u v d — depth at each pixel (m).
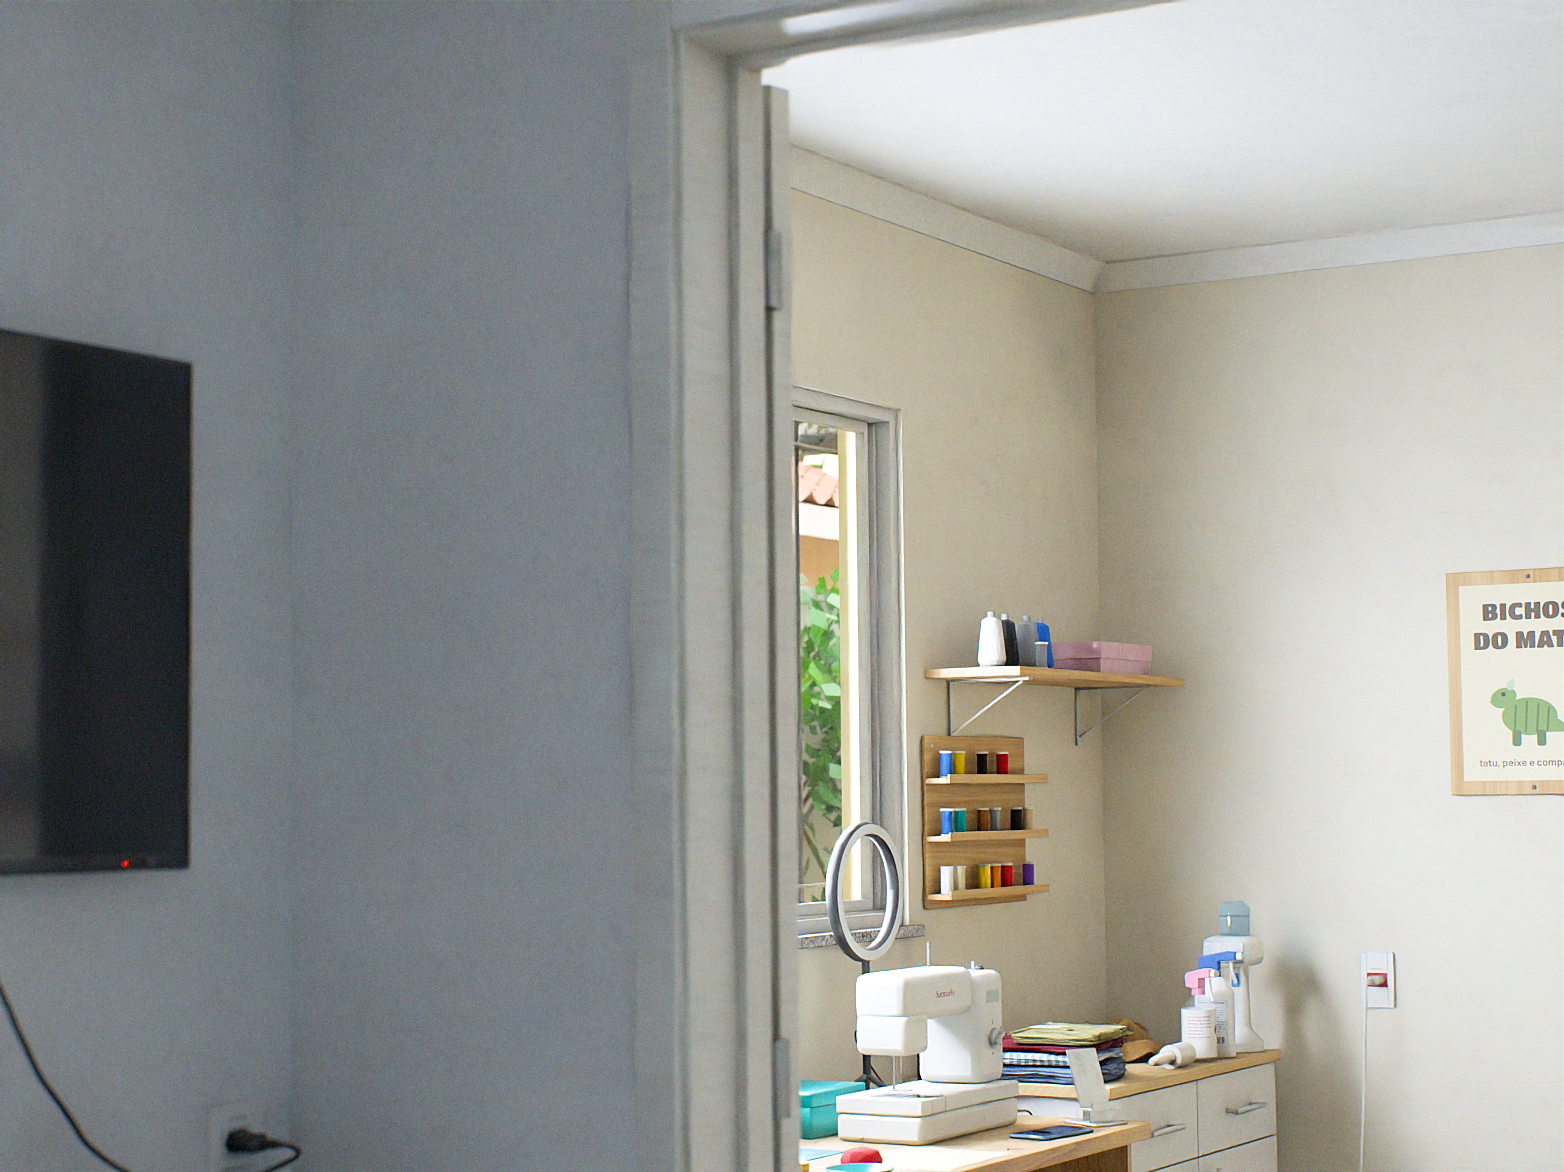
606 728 2.776
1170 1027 6.411
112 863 2.661
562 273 2.836
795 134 5.250
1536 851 6.007
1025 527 6.245
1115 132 5.260
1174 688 6.453
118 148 2.803
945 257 5.974
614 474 2.789
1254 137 5.312
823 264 5.524
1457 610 6.105
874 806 5.709
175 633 2.747
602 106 2.822
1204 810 6.399
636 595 2.753
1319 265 6.323
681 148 2.770
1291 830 6.290
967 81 4.871
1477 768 6.062
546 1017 2.793
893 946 5.639
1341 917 6.219
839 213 5.589
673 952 2.708
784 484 2.930
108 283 2.782
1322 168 5.584
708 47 2.818
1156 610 6.487
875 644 5.730
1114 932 6.495
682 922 2.718
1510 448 6.086
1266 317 6.390
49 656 2.603
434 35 2.937
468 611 2.872
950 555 5.930
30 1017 2.649
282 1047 2.949
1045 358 6.374
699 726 2.745
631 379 2.771
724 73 2.842
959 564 5.964
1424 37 4.617
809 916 5.416
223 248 2.928
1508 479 6.084
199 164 2.903
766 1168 2.814
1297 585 6.316
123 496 2.695
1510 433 6.088
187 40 2.896
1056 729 6.334
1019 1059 5.521
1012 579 6.177
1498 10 4.339
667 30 2.773
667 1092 2.702
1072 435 6.479
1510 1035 6.013
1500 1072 6.019
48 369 2.619
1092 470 6.565
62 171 2.736
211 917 2.866
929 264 5.909
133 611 2.699
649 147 2.776
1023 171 5.583
